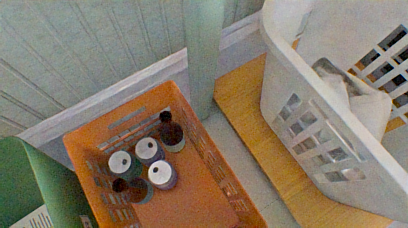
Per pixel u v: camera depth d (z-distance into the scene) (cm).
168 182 56.9
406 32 50.4
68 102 46.9
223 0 32.7
